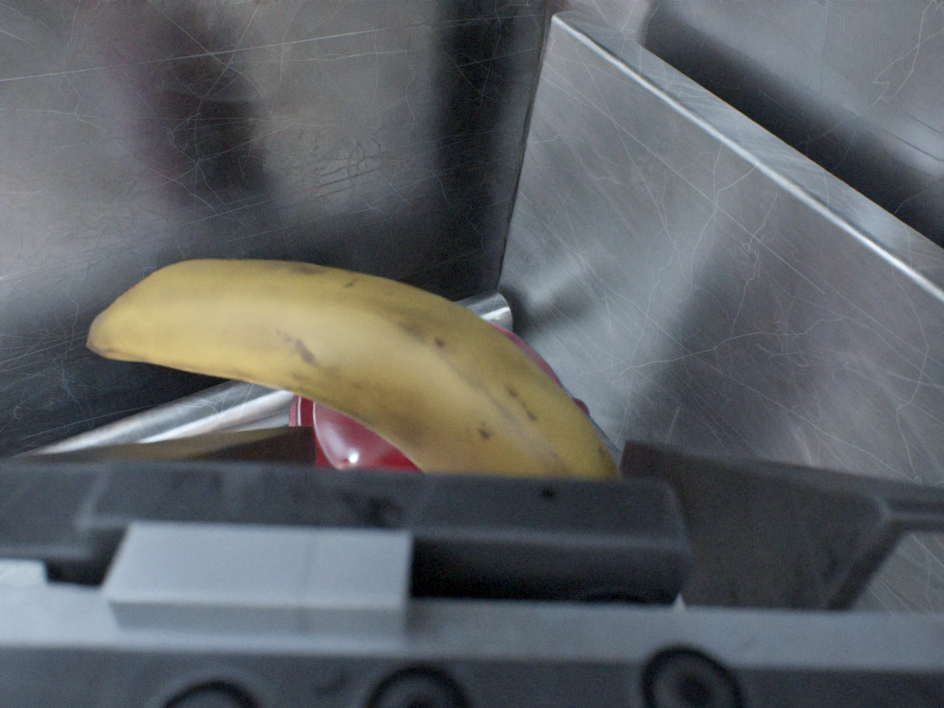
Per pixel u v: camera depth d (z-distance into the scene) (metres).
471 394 0.140
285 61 0.374
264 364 0.150
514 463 0.140
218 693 0.050
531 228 0.452
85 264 0.394
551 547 0.058
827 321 0.288
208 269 0.155
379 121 0.434
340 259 0.498
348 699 0.051
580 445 0.143
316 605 0.052
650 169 0.345
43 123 0.331
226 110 0.376
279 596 0.052
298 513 0.058
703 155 0.314
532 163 0.428
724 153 0.304
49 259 0.380
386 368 0.142
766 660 0.056
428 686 0.051
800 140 0.325
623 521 0.060
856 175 0.308
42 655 0.052
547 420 0.142
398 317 0.143
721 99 0.355
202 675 0.052
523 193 0.447
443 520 0.059
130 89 0.342
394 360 0.141
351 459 0.281
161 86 0.349
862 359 0.280
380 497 0.060
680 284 0.353
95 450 0.084
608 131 0.361
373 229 0.495
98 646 0.053
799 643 0.057
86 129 0.344
